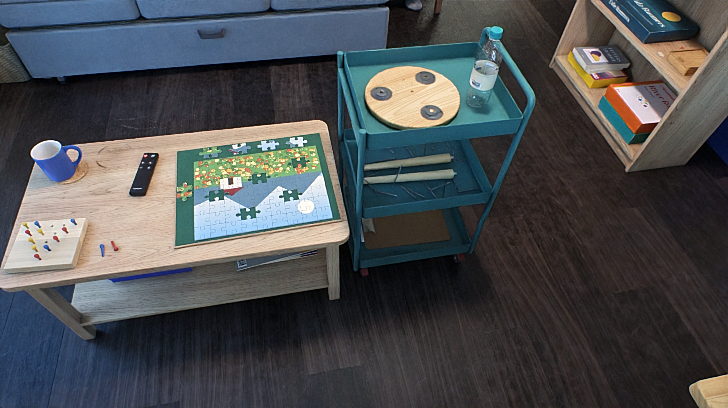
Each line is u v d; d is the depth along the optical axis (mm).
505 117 1211
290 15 2183
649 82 2113
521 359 1490
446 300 1610
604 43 2432
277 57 2341
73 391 1375
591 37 2383
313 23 2232
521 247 1762
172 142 1450
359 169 1168
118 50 2147
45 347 1453
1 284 1126
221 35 2153
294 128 1512
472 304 1605
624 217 1874
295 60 2447
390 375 1442
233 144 1445
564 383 1448
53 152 1324
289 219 1271
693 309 1627
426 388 1422
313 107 2218
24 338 1468
